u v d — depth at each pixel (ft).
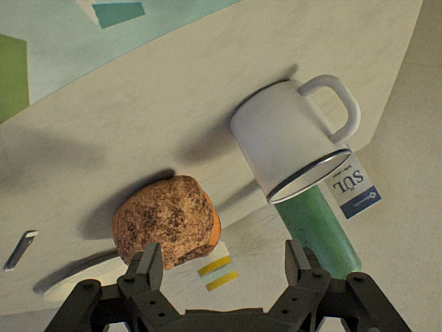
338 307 0.523
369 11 0.908
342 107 1.544
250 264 2.707
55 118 0.700
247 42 0.796
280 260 2.659
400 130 2.620
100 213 1.284
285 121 0.984
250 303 2.647
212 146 1.237
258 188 2.137
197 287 2.768
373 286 0.496
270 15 0.743
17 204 0.919
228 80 0.905
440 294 2.307
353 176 2.223
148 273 0.565
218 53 0.783
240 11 0.688
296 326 0.410
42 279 1.698
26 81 0.547
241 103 1.054
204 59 0.778
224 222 2.581
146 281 0.566
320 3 0.781
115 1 0.504
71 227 1.266
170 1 0.559
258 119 1.012
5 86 0.529
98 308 0.512
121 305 0.524
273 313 0.428
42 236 1.205
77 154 0.862
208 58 0.782
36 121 0.675
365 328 0.442
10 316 3.153
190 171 1.348
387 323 0.411
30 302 2.044
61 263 1.604
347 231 2.580
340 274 1.667
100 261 1.762
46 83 0.578
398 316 0.421
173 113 0.920
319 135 0.973
